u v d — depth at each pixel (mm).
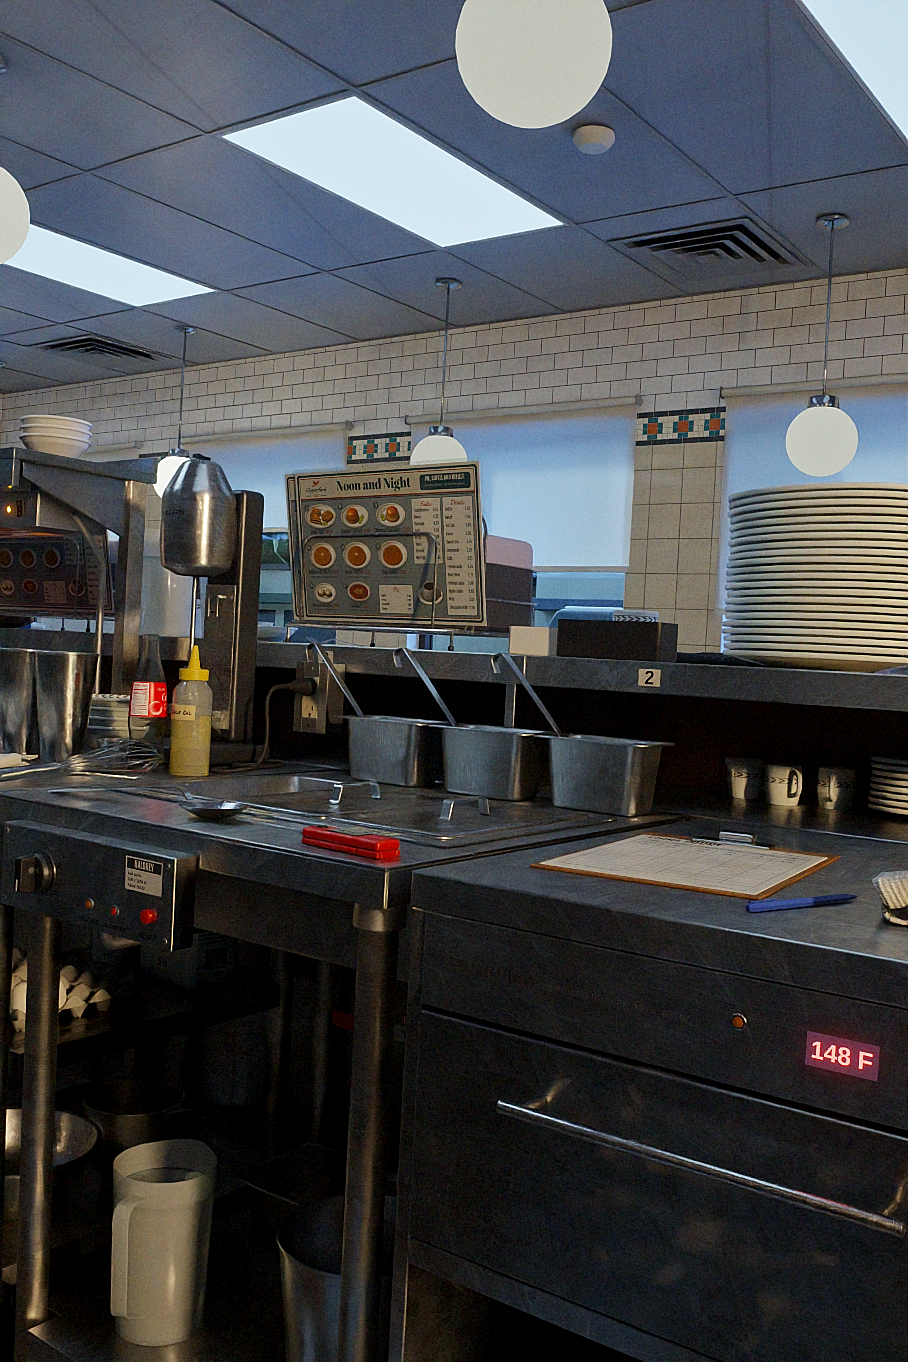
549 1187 1047
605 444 5553
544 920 1057
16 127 3907
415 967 1144
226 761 1952
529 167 4036
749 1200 940
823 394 4343
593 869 1177
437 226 4653
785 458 5049
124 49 3348
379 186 4278
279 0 3053
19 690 1974
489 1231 1082
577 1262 1029
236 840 1267
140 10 3131
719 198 4196
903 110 3458
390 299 5642
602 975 1025
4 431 8359
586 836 1456
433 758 1862
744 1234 942
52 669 1903
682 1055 980
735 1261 945
